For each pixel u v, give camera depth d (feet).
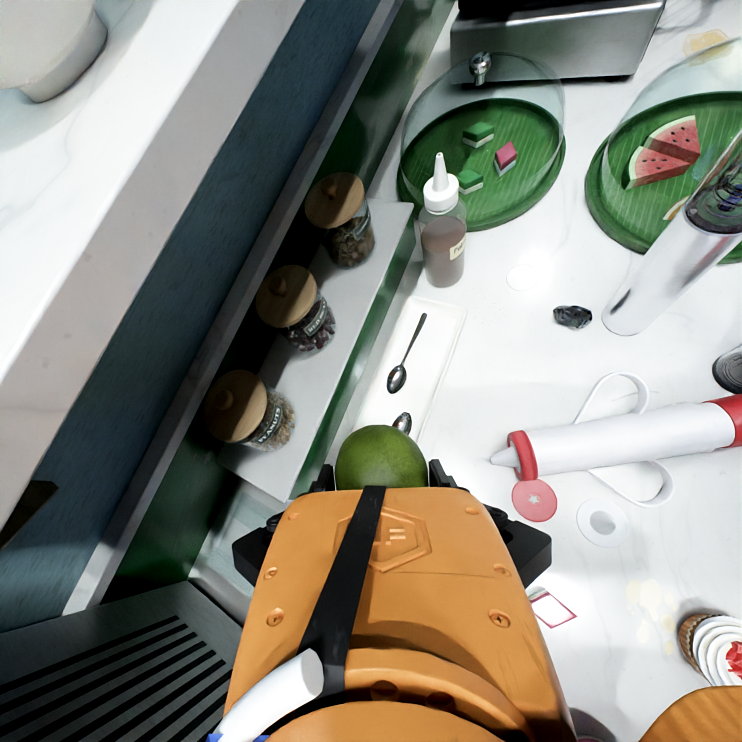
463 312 1.597
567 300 1.509
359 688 0.236
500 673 0.261
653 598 1.120
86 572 1.227
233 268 1.432
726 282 1.333
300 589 0.357
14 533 0.742
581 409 1.246
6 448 0.356
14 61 0.452
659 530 1.169
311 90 1.520
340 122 1.618
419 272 1.801
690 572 1.112
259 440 1.248
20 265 0.387
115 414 1.167
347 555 0.365
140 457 1.308
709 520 1.136
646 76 1.727
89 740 0.774
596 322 1.442
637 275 1.151
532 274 1.598
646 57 1.761
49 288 0.351
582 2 1.602
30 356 0.350
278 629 0.316
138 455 1.298
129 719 0.858
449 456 1.465
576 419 1.244
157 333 1.215
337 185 1.381
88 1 0.476
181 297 1.256
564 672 1.135
